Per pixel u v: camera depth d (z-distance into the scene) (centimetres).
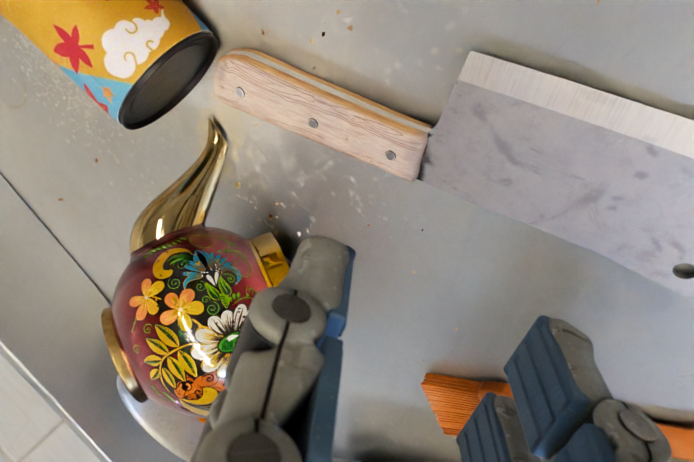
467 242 36.5
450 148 31.9
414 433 51.4
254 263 39.3
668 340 33.6
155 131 45.3
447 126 31.2
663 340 33.8
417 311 42.3
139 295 36.9
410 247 39.1
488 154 31.1
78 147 51.6
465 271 37.9
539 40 27.8
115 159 50.0
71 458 63.2
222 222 47.8
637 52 26.2
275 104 34.8
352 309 45.9
